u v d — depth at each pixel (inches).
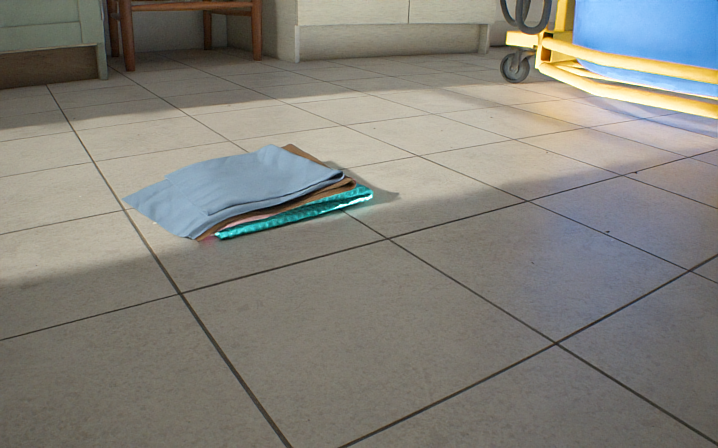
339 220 22.80
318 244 20.71
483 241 21.31
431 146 33.39
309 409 12.70
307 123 37.86
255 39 65.79
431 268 19.21
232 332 15.41
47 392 12.70
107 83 52.20
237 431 11.96
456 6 74.67
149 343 14.76
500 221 23.15
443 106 44.41
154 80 53.61
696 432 11.96
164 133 34.90
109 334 15.04
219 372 13.80
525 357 14.67
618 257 20.29
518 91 52.47
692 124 42.97
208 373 13.74
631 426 12.20
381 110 42.26
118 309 16.26
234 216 20.96
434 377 13.87
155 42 76.29
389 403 12.96
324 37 68.00
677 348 14.99
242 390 13.21
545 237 21.79
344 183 23.43
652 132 39.44
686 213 24.64
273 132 35.47
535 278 18.70
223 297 17.10
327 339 15.27
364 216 23.25
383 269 19.06
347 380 13.70
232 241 20.75
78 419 11.96
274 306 16.73
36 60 50.98
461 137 35.57
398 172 28.67
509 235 21.88
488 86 54.33
